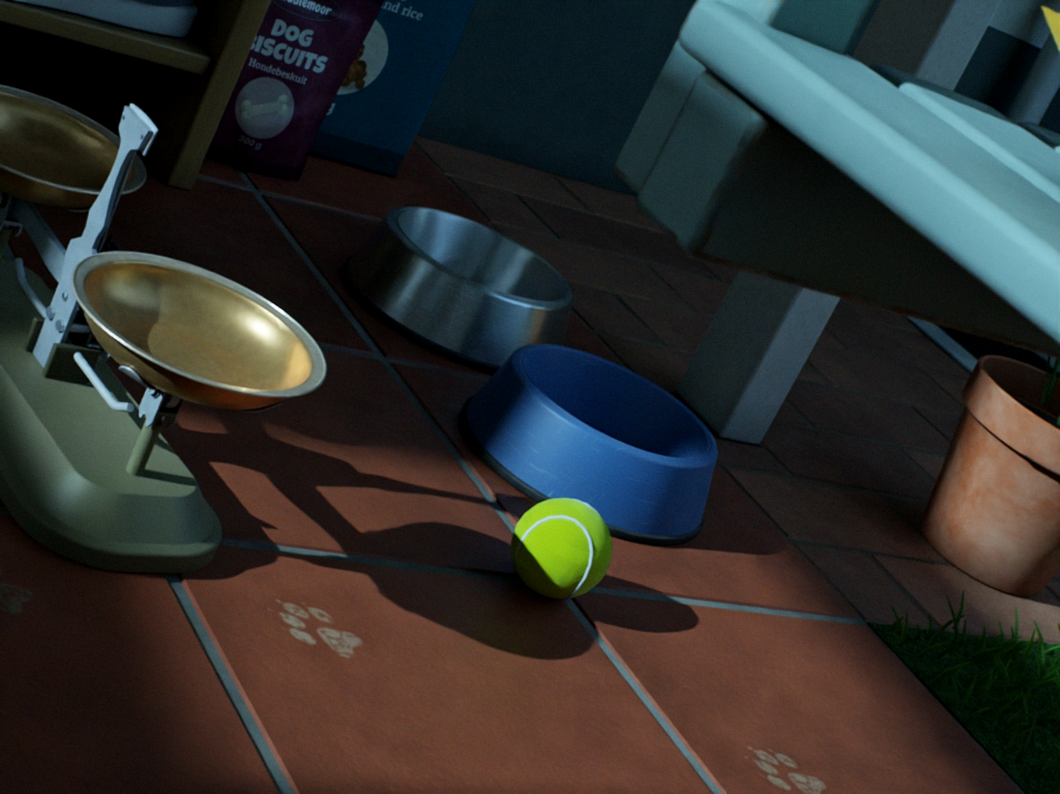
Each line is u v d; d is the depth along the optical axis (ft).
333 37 5.739
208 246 5.153
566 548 4.066
